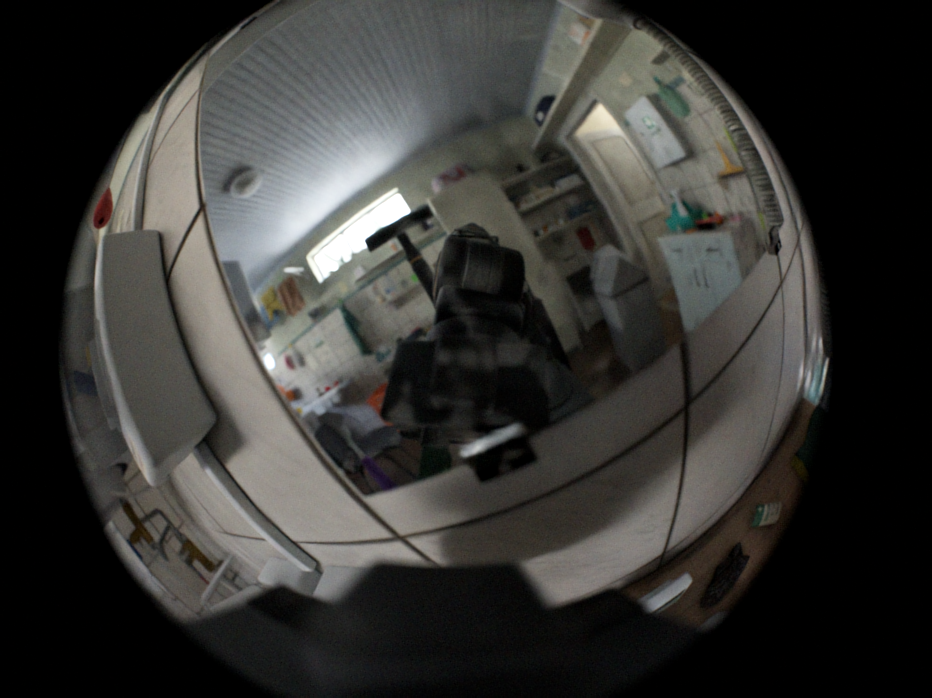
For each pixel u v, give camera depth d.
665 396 0.076
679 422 0.079
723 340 0.065
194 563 0.236
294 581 0.120
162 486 0.238
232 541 0.185
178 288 0.084
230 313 0.084
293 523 0.122
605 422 0.081
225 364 0.092
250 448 0.105
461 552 0.109
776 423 0.068
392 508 0.102
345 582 0.113
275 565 0.142
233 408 0.099
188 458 0.132
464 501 0.096
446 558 0.112
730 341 0.065
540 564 0.111
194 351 0.093
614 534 0.102
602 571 0.118
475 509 0.097
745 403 0.071
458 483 0.093
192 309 0.086
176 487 0.185
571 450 0.085
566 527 0.099
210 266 0.079
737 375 0.068
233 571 0.331
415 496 0.098
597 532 0.101
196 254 0.078
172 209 0.070
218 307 0.084
